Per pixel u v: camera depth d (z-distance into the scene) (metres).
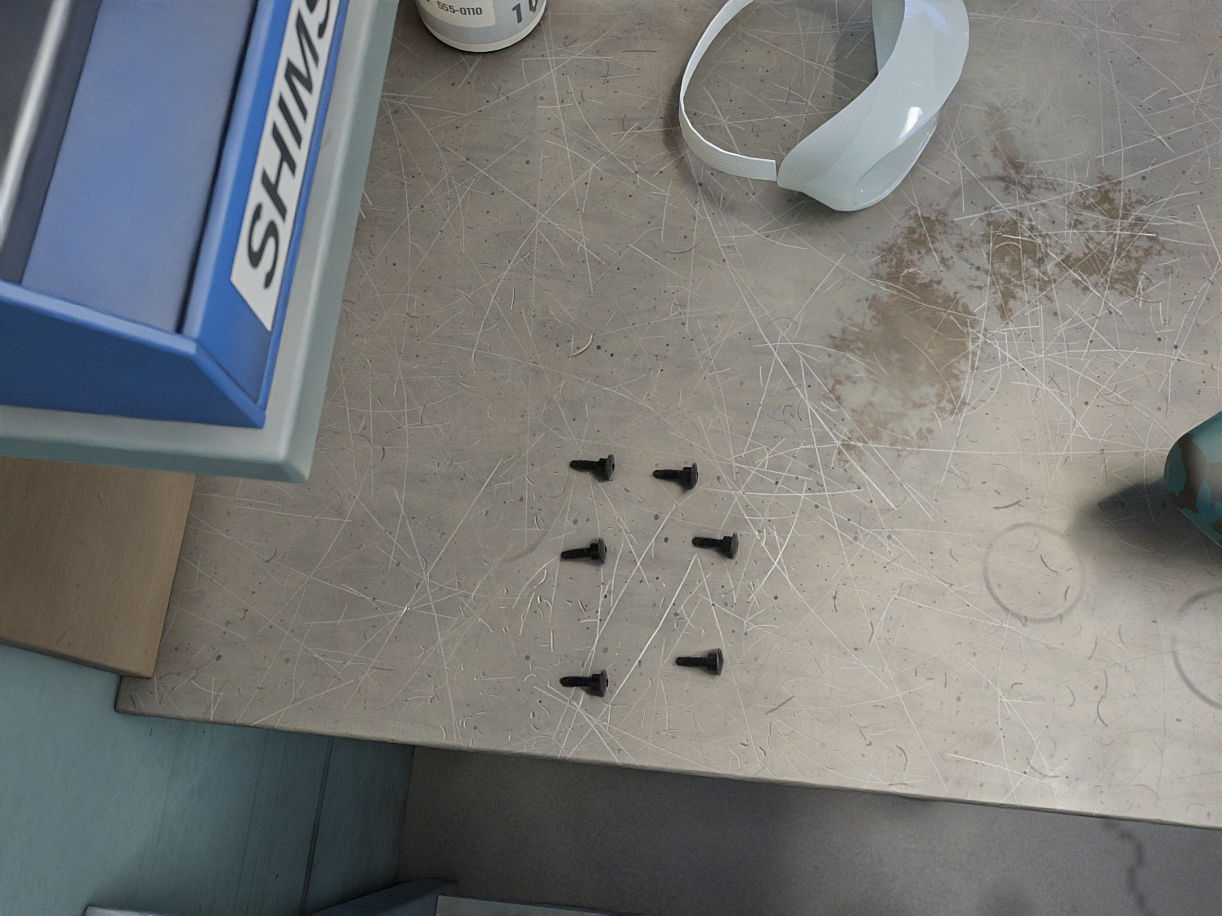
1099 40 0.736
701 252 0.696
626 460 0.657
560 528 0.645
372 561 0.642
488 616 0.631
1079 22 0.740
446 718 0.615
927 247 0.694
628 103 0.729
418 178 0.716
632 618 0.629
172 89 0.217
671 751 0.607
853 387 0.667
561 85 0.734
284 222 0.199
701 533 0.643
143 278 0.205
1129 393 0.663
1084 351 0.671
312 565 0.642
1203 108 0.719
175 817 0.726
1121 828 1.456
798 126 0.721
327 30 0.213
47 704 0.555
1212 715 0.607
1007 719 0.608
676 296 0.687
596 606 0.631
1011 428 0.658
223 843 0.817
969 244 0.694
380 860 1.352
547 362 0.676
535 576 0.637
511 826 1.472
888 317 0.680
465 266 0.696
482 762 1.497
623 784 1.485
